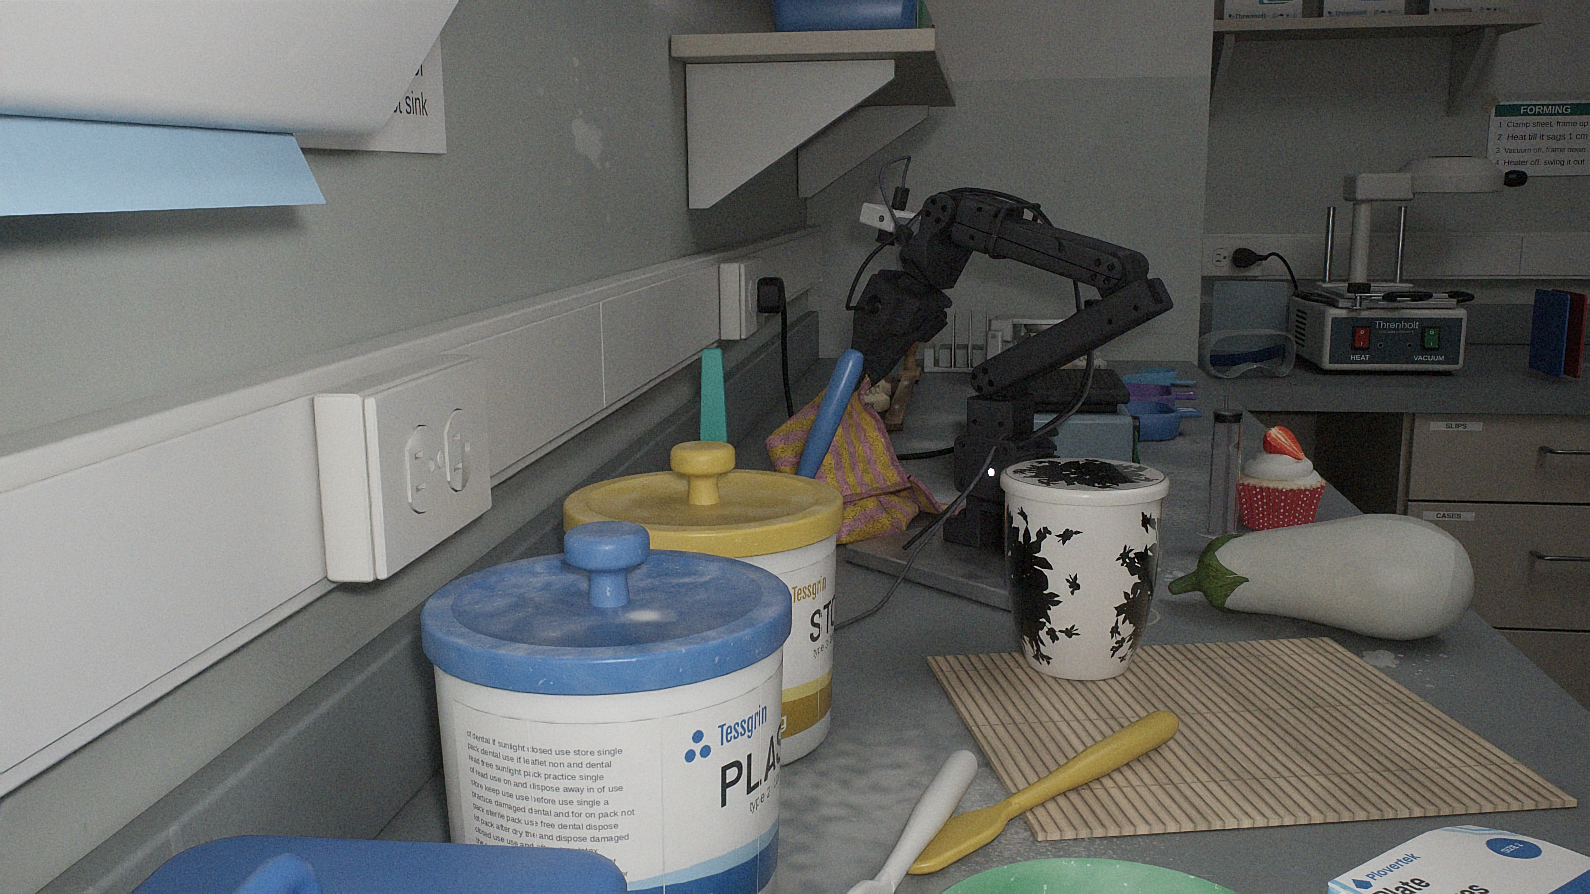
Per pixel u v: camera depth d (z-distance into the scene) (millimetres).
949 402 1715
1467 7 2358
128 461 393
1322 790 613
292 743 511
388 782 595
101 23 262
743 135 1249
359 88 378
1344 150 2557
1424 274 2550
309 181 393
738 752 483
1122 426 1209
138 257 446
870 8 1193
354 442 499
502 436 702
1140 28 2004
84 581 375
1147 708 710
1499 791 610
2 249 384
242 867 380
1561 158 2504
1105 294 940
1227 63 2443
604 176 992
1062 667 747
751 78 1238
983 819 575
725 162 1256
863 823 595
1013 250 969
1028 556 738
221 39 302
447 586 529
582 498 675
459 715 477
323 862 382
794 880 547
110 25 265
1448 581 782
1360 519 820
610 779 460
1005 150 2064
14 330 389
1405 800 603
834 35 1162
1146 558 732
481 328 678
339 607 590
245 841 395
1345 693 728
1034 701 721
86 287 420
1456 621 798
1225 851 567
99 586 381
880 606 887
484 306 757
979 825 570
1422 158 2343
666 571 554
